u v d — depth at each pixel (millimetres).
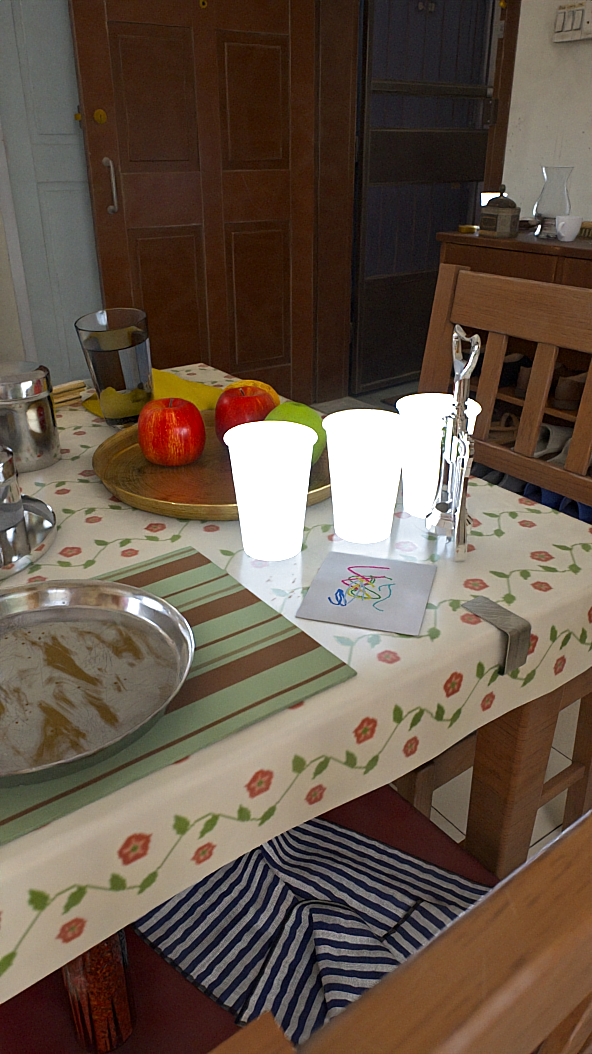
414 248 3519
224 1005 603
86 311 2976
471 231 2143
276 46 2764
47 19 2543
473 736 939
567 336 1050
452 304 1202
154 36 2533
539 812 1356
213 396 1009
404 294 3578
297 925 657
